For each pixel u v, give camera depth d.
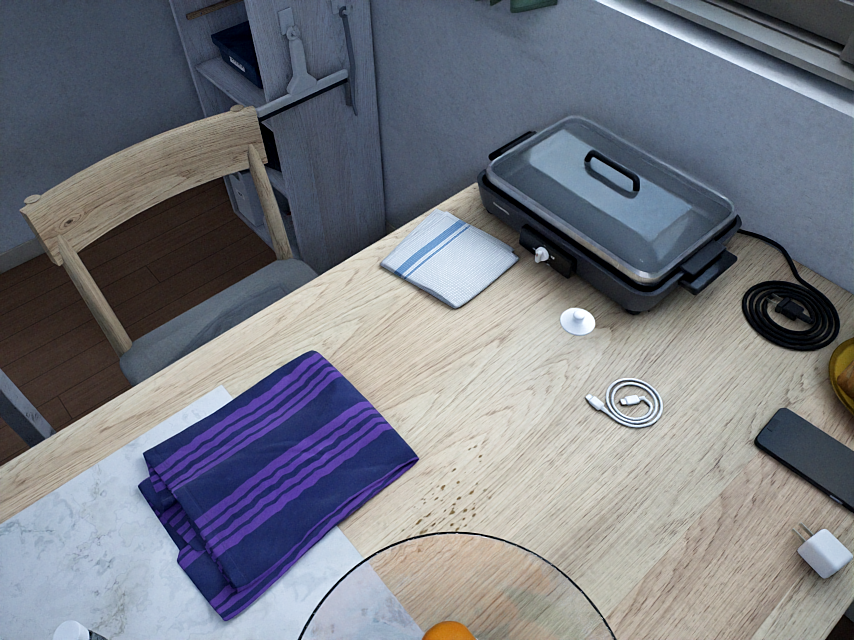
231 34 1.682
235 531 0.737
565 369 0.882
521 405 0.848
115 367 1.746
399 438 0.804
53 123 1.814
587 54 1.113
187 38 1.668
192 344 1.232
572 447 0.810
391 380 0.874
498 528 0.748
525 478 0.785
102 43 1.776
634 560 0.724
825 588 0.704
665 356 0.894
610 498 0.769
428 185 1.718
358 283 0.982
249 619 0.689
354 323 0.935
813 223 0.963
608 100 1.130
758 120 0.945
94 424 0.837
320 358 0.873
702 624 0.683
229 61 1.696
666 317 0.936
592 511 0.759
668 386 0.864
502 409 0.845
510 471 0.791
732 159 1.009
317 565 0.723
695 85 0.991
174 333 1.250
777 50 0.905
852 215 0.913
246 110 1.147
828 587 0.705
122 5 1.754
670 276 0.914
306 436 0.793
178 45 1.918
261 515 0.746
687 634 0.677
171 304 1.880
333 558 0.728
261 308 1.275
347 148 1.700
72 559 0.730
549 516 0.756
